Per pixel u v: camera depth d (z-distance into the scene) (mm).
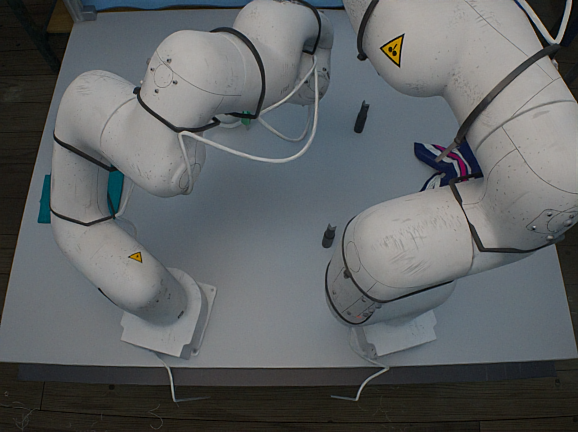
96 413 1396
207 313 770
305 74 537
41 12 2071
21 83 1900
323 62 545
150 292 526
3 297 1534
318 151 905
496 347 761
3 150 1767
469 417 1408
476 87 293
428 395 1435
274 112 940
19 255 812
